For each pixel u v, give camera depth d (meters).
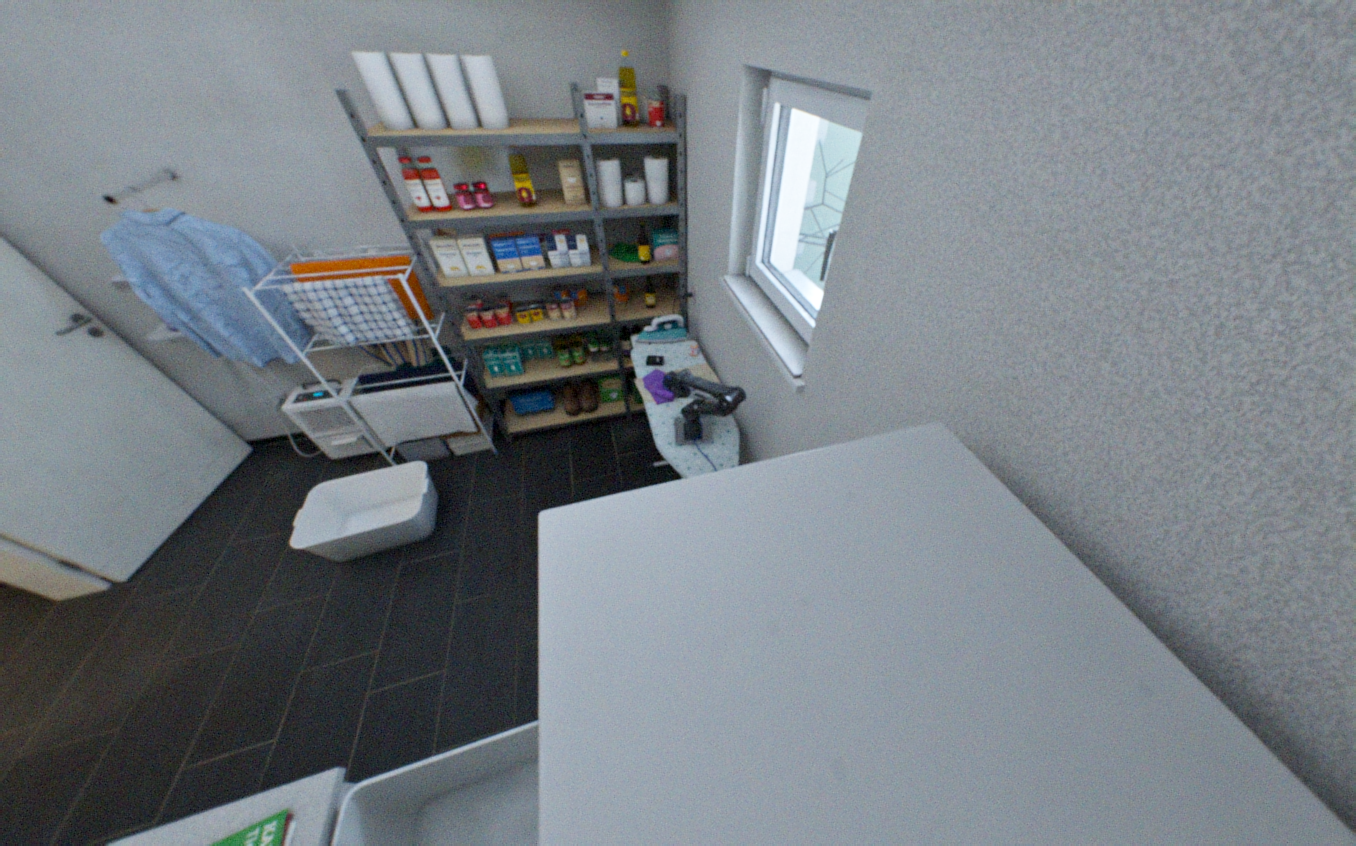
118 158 1.675
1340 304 0.319
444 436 2.573
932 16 0.604
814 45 0.878
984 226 0.586
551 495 2.515
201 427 2.390
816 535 0.469
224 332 1.945
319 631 1.915
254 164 1.806
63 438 1.851
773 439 1.543
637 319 2.467
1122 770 0.326
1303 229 0.329
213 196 1.836
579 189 1.987
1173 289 0.409
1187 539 0.434
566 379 2.610
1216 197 0.370
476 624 1.964
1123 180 0.430
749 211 1.534
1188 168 0.383
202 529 2.264
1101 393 0.485
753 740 0.331
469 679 1.800
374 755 1.604
